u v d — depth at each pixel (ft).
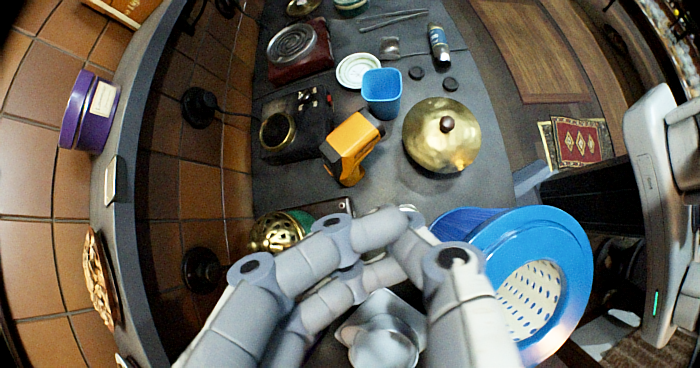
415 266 0.219
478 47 3.952
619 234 1.114
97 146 0.301
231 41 1.280
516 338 0.443
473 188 1.160
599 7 2.490
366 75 1.049
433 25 1.177
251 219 1.422
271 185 1.467
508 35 3.742
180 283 0.747
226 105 1.273
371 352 1.097
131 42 0.428
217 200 1.128
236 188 1.314
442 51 1.149
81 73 0.176
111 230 0.263
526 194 2.810
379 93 1.242
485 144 1.159
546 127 3.476
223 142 1.228
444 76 1.249
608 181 1.183
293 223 0.994
